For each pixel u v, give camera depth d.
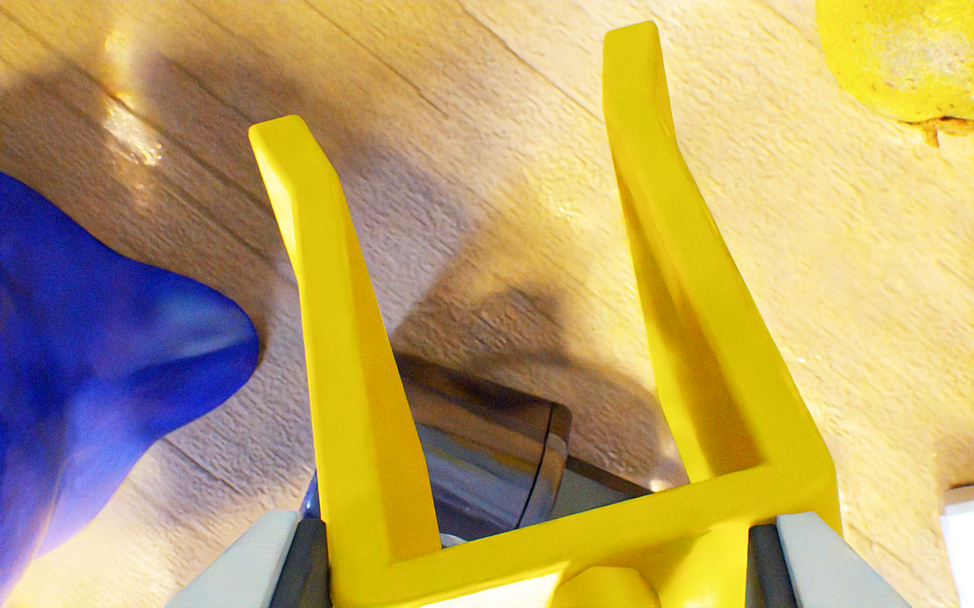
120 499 0.364
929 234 0.313
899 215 0.314
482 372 0.339
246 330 0.345
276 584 0.111
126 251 0.349
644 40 0.172
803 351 0.324
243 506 0.358
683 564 0.117
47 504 0.315
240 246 0.343
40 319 0.323
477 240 0.332
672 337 0.156
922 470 0.325
